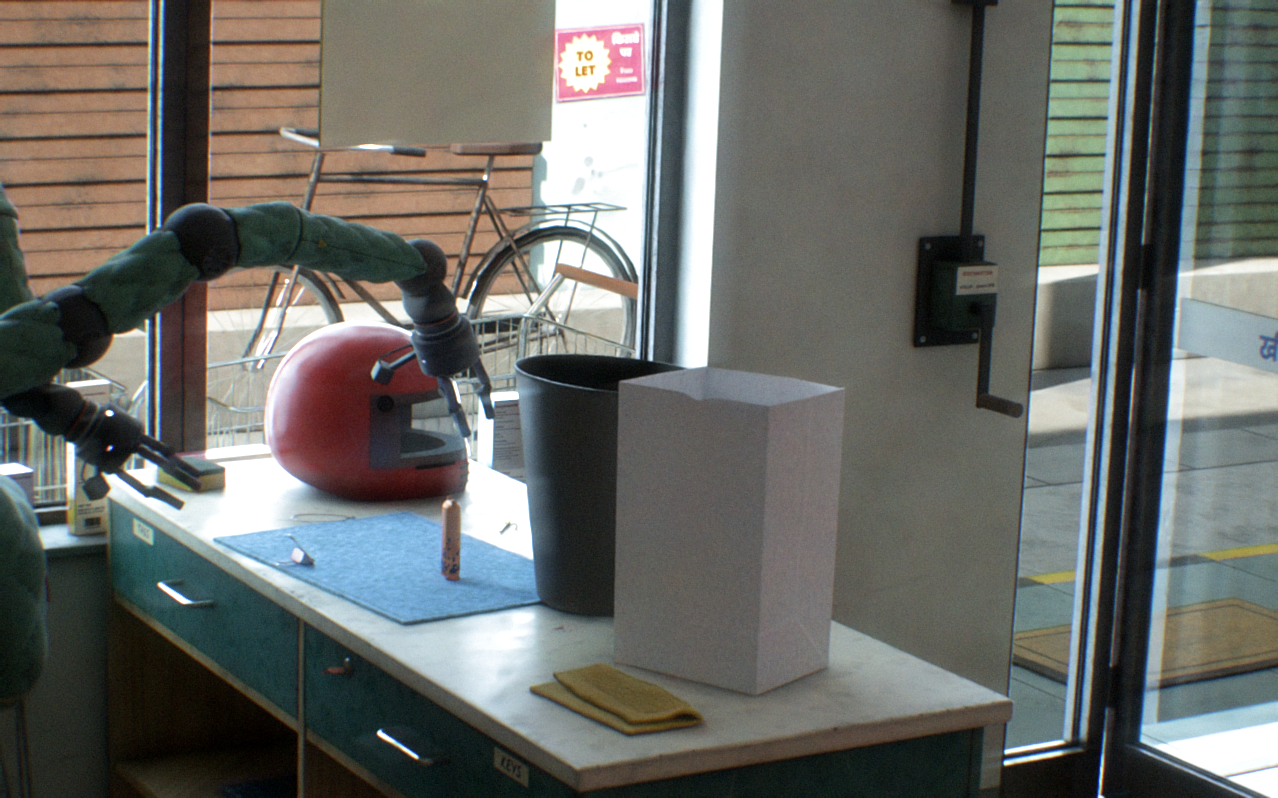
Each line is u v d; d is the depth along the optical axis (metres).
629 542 3.177
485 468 4.206
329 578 3.516
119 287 3.294
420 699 3.181
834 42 4.647
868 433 4.845
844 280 4.754
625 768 2.860
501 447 4.476
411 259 3.553
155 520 3.861
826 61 4.646
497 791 3.028
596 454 3.342
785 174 4.647
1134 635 5.274
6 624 3.332
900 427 4.880
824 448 3.144
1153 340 5.163
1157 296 5.144
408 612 3.374
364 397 3.917
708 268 4.613
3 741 4.102
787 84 4.614
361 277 3.528
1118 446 5.222
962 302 4.791
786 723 3.008
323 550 3.655
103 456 3.433
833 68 4.656
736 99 4.567
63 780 4.167
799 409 3.087
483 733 3.047
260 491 3.994
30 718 4.119
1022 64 4.867
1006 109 4.867
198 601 3.719
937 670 3.231
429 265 3.572
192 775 4.101
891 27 4.703
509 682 3.118
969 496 4.994
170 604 3.876
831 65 4.653
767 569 3.087
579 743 2.911
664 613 3.165
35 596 3.375
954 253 4.853
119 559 4.051
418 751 3.197
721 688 3.128
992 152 4.869
